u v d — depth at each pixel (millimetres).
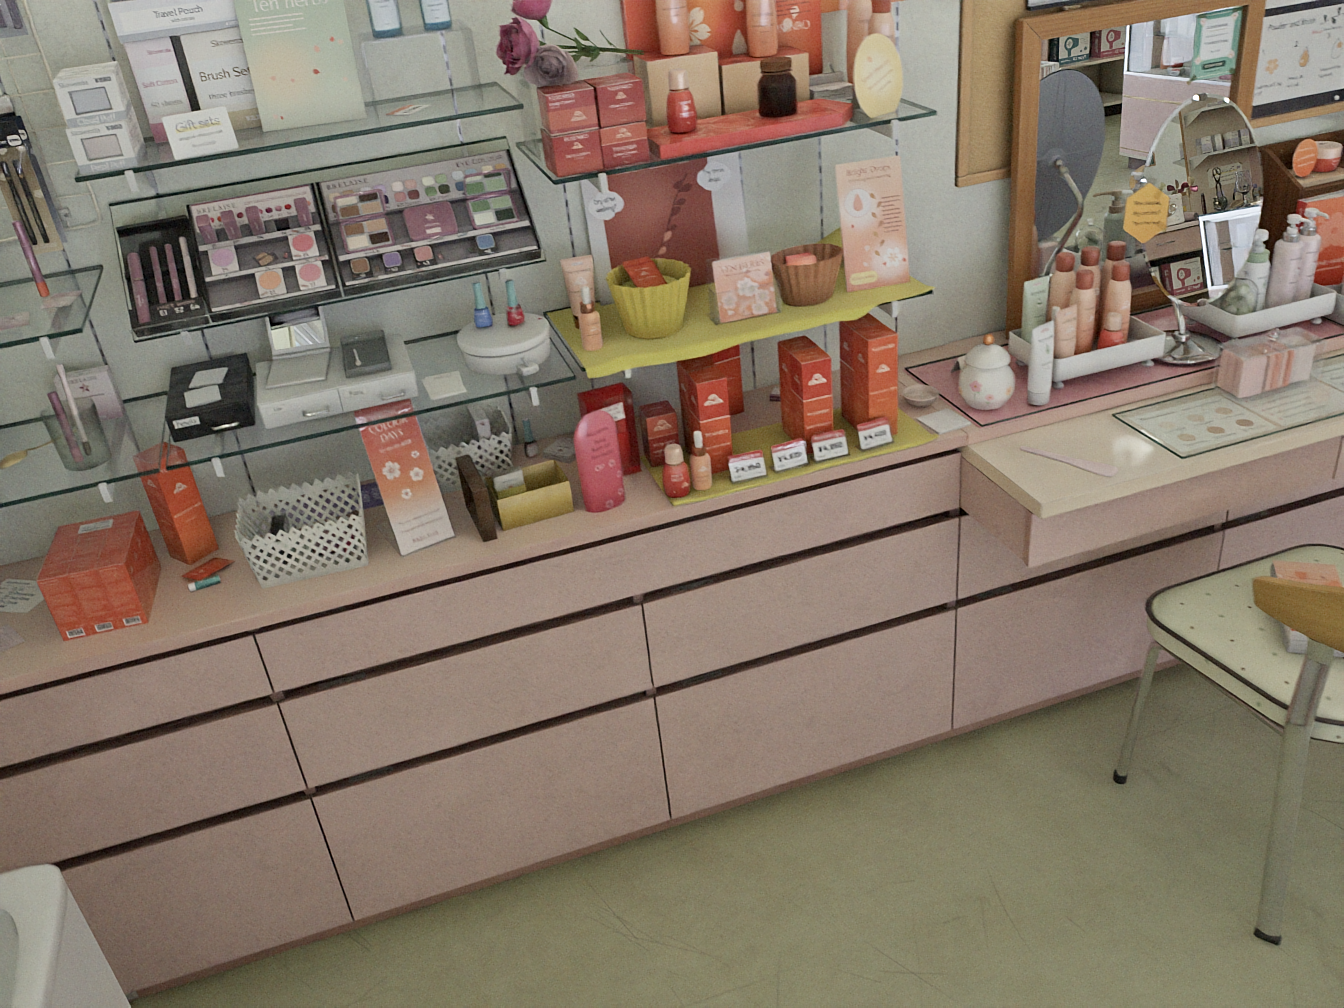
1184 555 2397
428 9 1659
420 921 2177
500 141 1909
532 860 2206
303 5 1644
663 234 2051
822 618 2158
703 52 1838
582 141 1682
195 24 1632
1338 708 1808
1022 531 1947
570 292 1943
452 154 1894
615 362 1839
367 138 1841
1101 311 2230
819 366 1957
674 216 2046
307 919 2096
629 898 2177
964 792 2326
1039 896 2092
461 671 1953
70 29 1647
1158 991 1907
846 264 1989
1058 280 2158
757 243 2141
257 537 1771
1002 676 2390
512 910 2179
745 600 2078
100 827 1868
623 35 1893
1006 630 2331
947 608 2268
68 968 1258
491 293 2024
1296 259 2209
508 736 2081
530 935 2125
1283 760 1822
